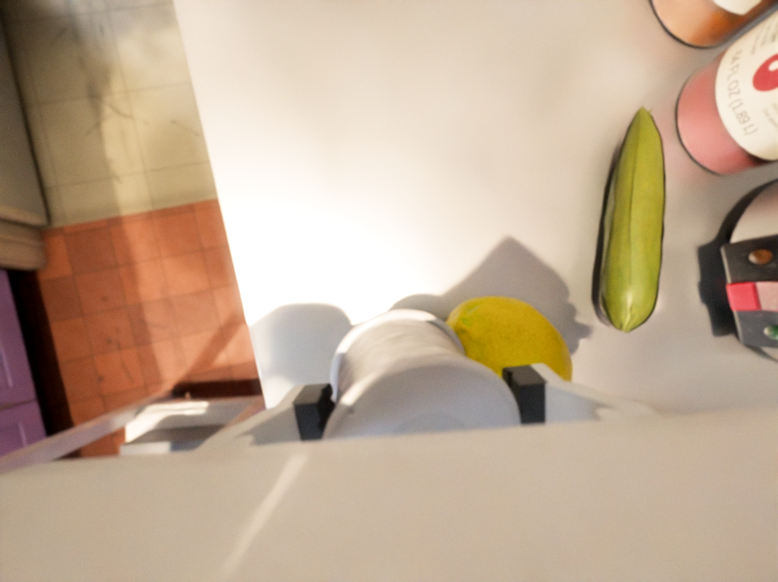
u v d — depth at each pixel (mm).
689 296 237
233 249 204
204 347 1052
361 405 79
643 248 194
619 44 233
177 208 1047
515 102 224
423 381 80
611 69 232
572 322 227
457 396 84
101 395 1019
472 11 222
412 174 216
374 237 213
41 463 65
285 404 95
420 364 79
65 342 1010
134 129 1036
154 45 1044
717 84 206
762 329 200
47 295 1006
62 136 1014
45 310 1005
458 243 219
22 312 991
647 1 235
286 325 207
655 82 235
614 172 220
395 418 82
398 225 215
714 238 239
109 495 52
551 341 146
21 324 981
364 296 212
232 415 850
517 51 225
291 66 209
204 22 203
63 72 1016
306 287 209
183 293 1047
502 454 50
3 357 858
